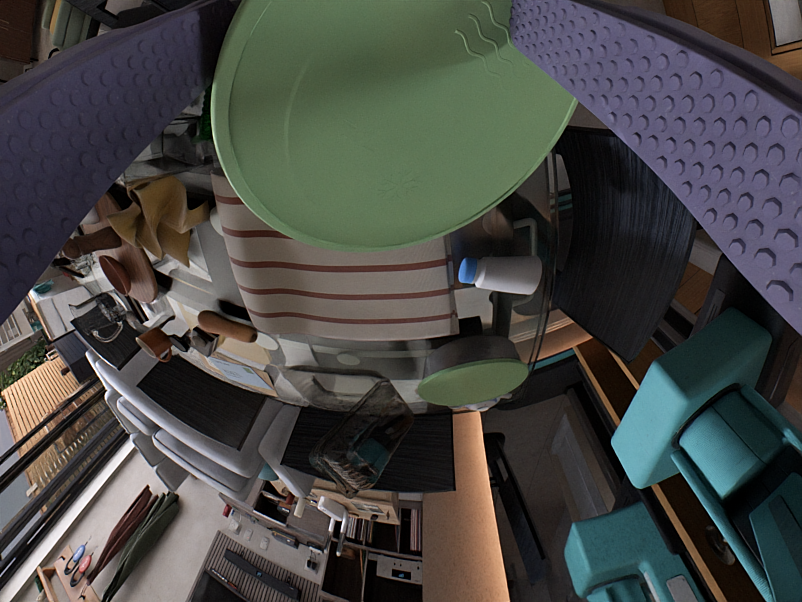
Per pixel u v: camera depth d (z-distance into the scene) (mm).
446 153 108
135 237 336
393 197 107
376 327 276
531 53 83
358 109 88
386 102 91
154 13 841
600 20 51
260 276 313
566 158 433
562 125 133
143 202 344
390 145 97
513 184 137
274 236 343
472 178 120
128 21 861
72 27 839
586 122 930
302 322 290
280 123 82
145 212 337
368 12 80
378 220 110
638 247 214
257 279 309
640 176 251
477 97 103
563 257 595
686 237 127
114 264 287
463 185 120
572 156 414
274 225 92
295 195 92
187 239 352
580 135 379
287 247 336
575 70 59
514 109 114
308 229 100
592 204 356
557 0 68
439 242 310
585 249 338
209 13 80
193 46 70
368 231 111
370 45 83
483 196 130
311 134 86
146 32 52
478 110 106
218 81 72
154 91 52
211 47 80
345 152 92
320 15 77
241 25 70
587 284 281
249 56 74
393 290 296
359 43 82
